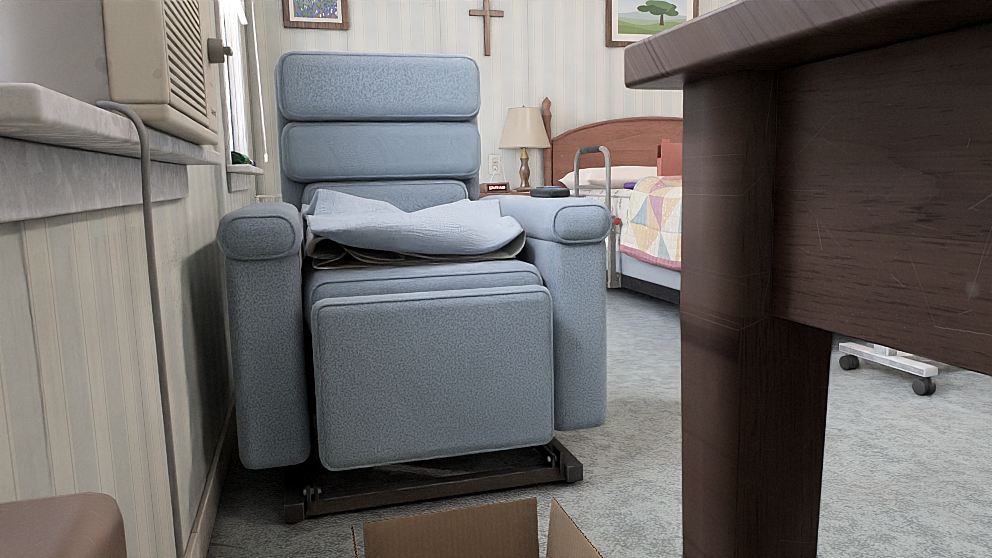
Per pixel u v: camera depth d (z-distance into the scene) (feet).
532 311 4.819
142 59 2.228
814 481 1.158
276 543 4.503
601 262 5.170
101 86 2.207
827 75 0.938
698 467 1.219
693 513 1.248
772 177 1.057
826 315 0.966
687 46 1.017
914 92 0.808
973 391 7.228
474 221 5.350
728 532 1.144
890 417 6.529
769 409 1.113
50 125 1.432
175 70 2.483
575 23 13.982
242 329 4.549
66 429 2.127
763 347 1.093
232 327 4.559
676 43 1.046
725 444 1.133
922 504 4.826
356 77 6.540
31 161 1.850
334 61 6.484
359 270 4.878
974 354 0.755
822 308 0.973
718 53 0.945
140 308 3.190
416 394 4.672
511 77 13.778
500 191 12.742
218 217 6.538
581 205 5.031
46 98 1.384
